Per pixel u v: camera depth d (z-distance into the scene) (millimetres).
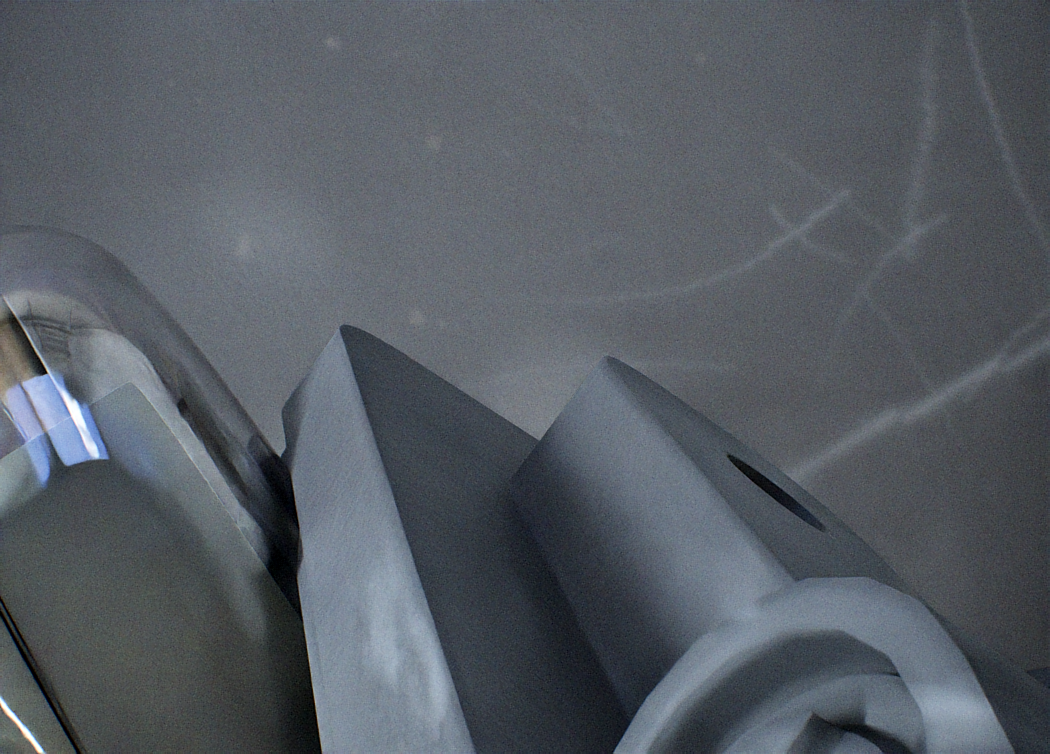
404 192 219
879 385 221
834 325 223
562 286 219
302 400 65
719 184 225
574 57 227
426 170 220
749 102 229
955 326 225
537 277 219
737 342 220
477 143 222
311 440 60
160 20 220
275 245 215
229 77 220
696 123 227
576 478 56
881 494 218
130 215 213
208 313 212
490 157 222
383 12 225
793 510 61
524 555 52
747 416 218
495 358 215
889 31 234
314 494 56
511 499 59
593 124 225
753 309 222
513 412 214
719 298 221
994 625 216
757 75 230
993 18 237
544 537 55
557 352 217
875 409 221
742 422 218
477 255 218
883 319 224
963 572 217
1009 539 219
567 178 223
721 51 230
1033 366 225
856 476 218
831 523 62
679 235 223
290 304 213
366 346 67
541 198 221
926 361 223
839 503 217
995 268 228
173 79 219
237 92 219
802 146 228
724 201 225
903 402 221
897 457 219
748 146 227
